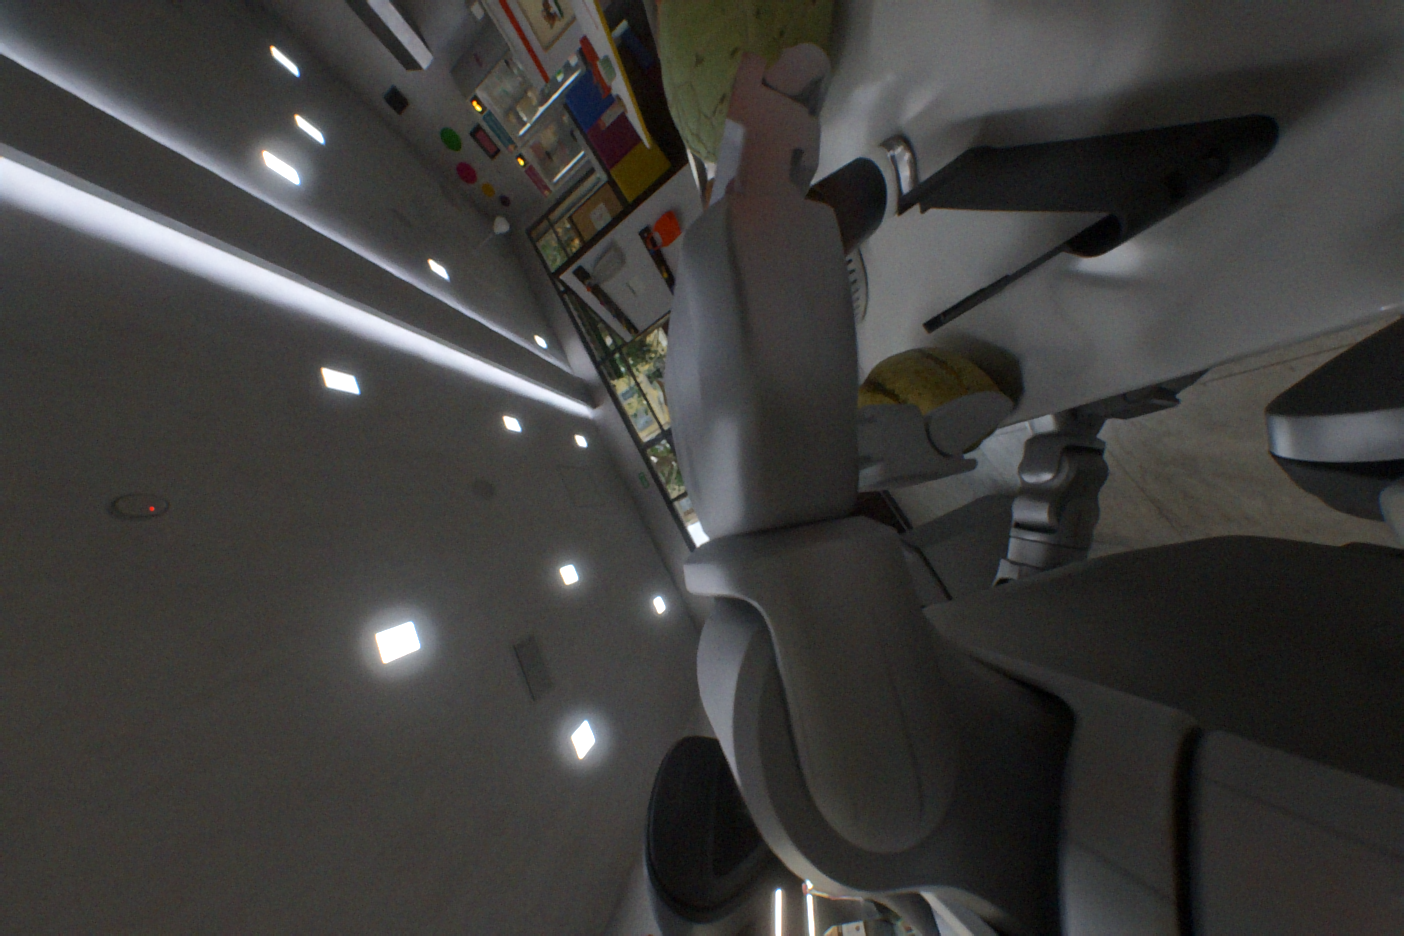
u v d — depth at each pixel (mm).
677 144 2117
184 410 1348
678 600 4369
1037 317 152
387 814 1255
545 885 1560
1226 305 98
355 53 3598
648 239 1876
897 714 51
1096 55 95
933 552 1579
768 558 59
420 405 2389
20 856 754
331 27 3400
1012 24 107
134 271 1437
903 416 95
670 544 4544
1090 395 150
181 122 1877
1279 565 160
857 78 169
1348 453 215
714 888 181
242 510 1343
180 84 1992
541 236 5949
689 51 150
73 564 983
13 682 837
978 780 58
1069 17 96
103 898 801
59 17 1625
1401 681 111
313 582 1413
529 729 1867
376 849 1190
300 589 1368
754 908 173
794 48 89
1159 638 154
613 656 2759
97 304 1294
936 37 128
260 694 1149
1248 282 93
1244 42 75
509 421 3207
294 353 1830
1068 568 226
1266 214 84
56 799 812
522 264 5654
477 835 1445
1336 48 67
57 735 849
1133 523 1110
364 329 2314
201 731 1020
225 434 1417
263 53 2790
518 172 5216
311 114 2918
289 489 1506
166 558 1128
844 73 174
